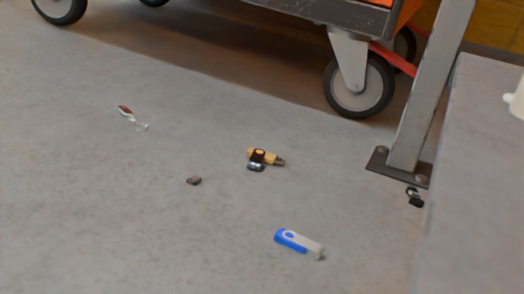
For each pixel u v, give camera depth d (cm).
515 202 33.5
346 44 91.6
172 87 93.7
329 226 63.4
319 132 88.7
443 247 27.1
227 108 90.1
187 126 80.6
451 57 72.8
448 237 28.1
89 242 52.4
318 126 91.0
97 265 49.7
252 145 79.1
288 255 56.7
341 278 55.1
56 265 48.7
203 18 143.4
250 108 92.2
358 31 86.2
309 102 100.9
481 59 69.6
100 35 111.9
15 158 63.3
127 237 54.2
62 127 72.4
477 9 128.9
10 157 63.3
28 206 55.7
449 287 24.2
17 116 72.7
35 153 65.2
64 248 51.0
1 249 49.3
